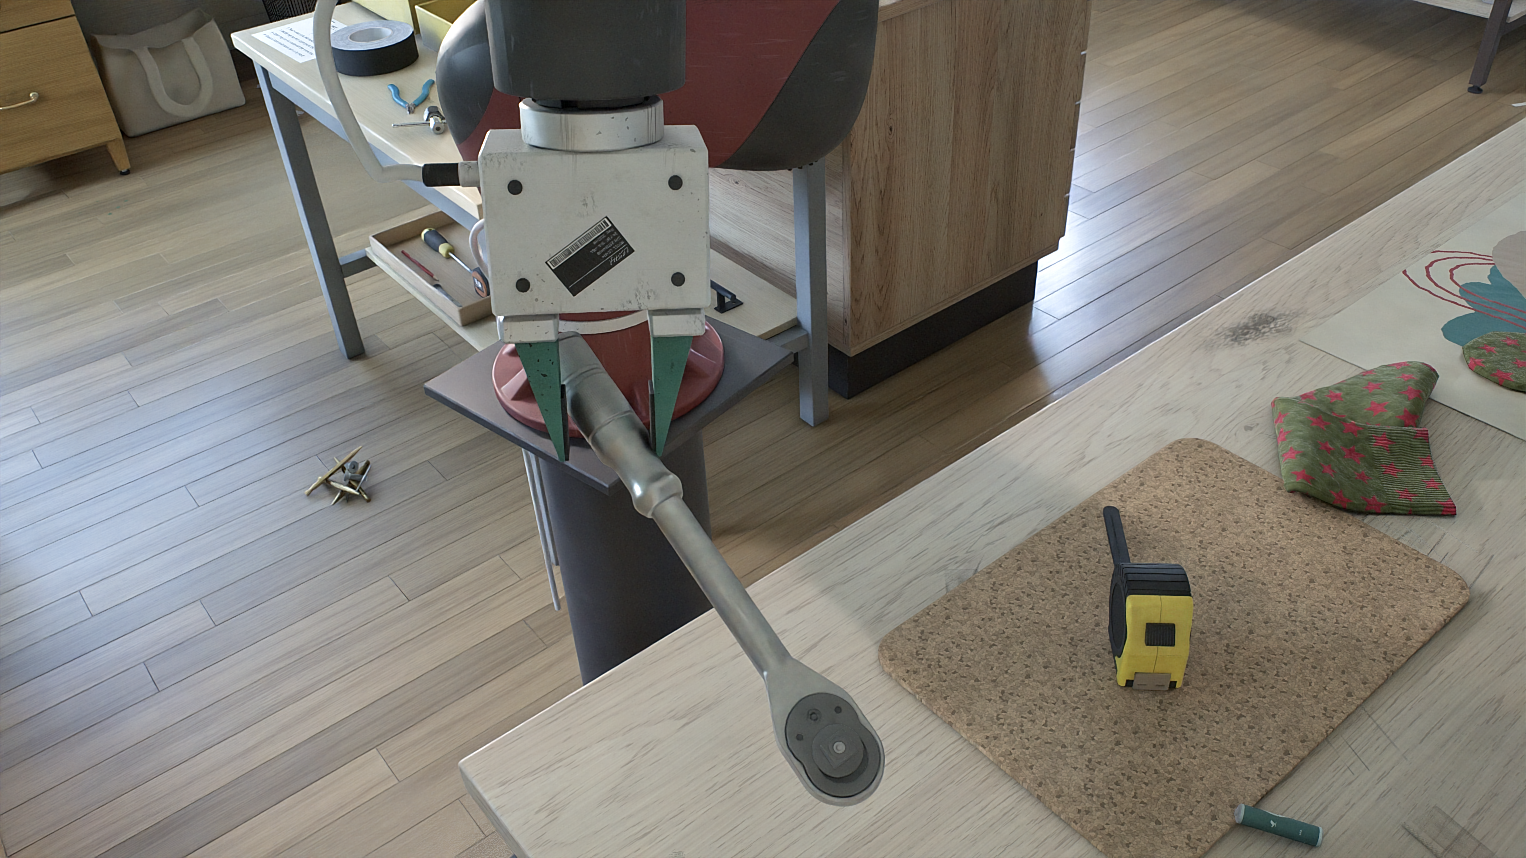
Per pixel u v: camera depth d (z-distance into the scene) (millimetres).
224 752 1880
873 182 2243
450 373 1132
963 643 787
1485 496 880
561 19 472
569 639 2032
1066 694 751
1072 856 667
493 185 506
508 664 1995
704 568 558
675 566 1194
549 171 507
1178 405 980
